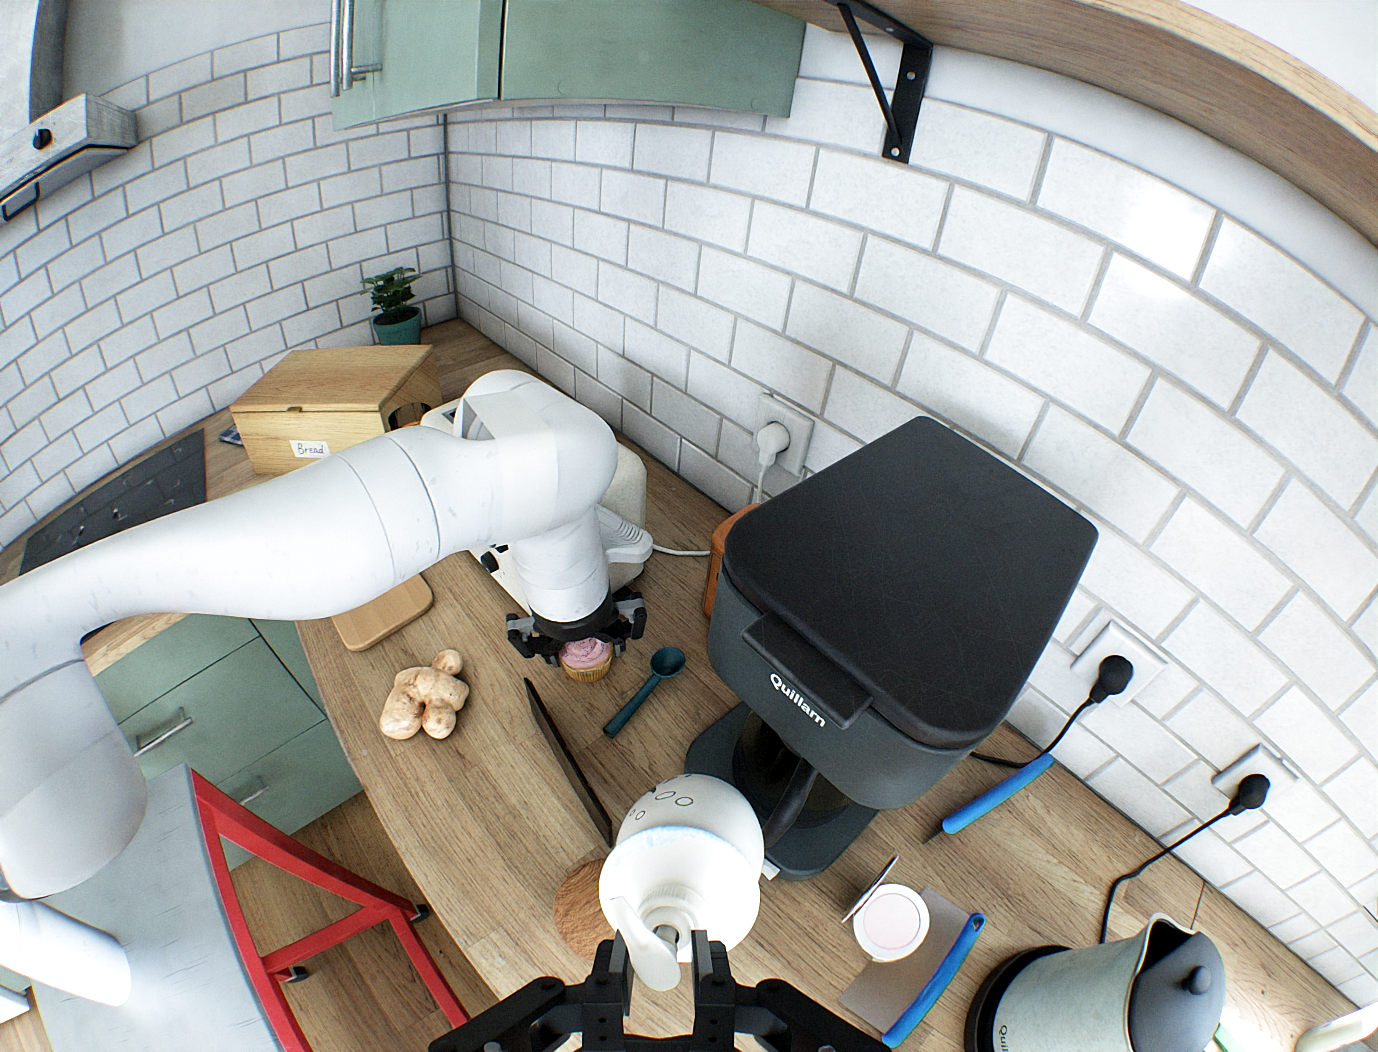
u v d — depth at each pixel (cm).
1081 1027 21.9
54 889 5.2
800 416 63.2
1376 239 11.8
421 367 81.7
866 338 52.6
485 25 22.6
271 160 69.3
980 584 29.4
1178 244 26.8
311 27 55.0
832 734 27.7
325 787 100.9
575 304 87.4
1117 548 41.4
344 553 18.7
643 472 59.1
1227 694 35.6
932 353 47.9
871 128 40.3
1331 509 23.6
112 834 8.3
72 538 56.2
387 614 60.0
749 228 56.2
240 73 50.9
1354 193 10.0
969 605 28.1
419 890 104.8
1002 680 24.5
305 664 82.8
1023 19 18.2
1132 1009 19.0
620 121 60.7
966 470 38.2
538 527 28.7
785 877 43.9
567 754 45.2
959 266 42.0
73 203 36.3
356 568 19.3
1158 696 42.2
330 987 78.5
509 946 37.1
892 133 37.9
